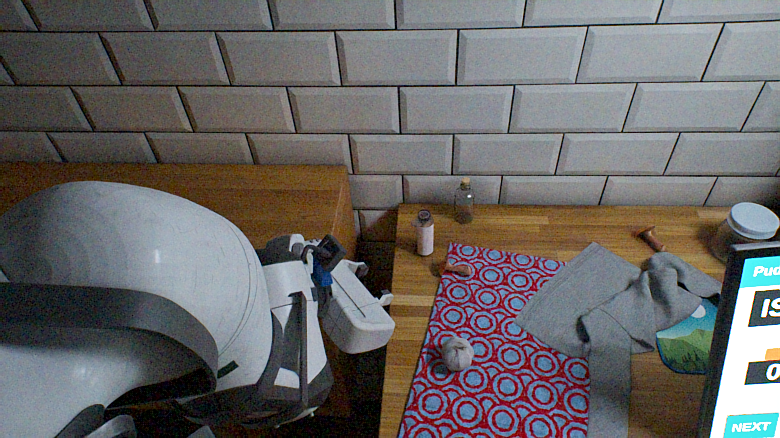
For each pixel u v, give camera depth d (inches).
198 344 9.95
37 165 42.43
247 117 38.45
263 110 37.92
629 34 32.29
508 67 34.28
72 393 8.16
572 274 36.69
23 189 40.36
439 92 35.92
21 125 40.48
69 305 8.17
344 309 26.99
